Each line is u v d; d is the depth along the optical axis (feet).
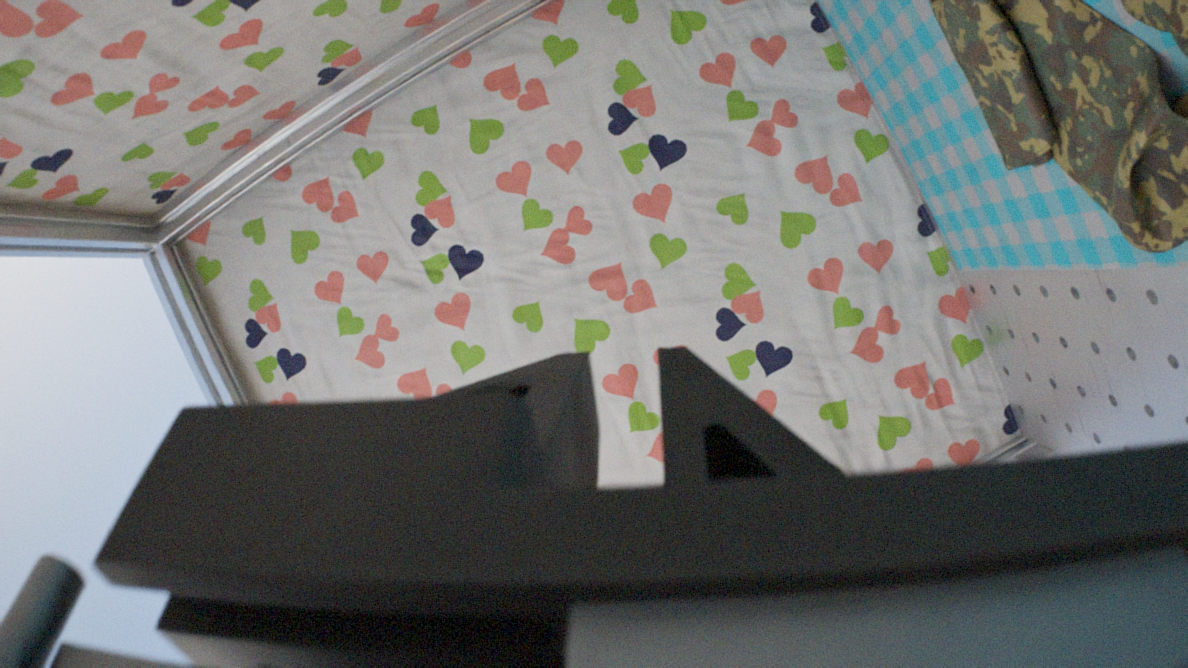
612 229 2.497
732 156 2.428
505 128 2.488
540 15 2.427
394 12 2.148
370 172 2.551
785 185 2.423
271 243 2.620
